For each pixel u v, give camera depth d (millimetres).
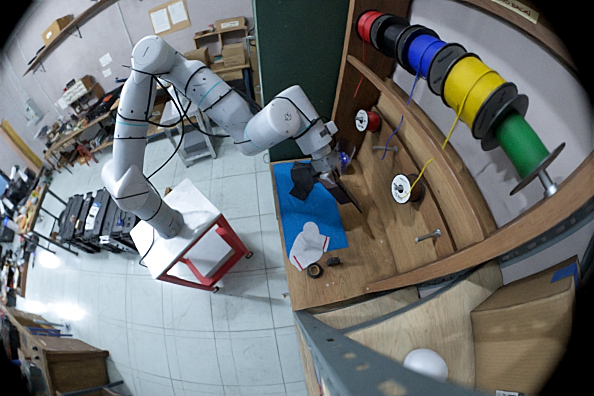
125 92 311
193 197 861
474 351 150
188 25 1525
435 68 210
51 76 957
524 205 174
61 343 513
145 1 1000
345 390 68
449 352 167
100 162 2231
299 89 462
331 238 758
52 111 1425
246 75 1784
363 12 327
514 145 116
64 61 958
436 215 434
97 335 978
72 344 631
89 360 645
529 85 98
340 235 764
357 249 733
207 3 1343
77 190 1946
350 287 656
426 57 216
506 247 129
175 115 1477
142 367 928
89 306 1126
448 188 394
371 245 739
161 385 869
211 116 468
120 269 1406
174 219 740
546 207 68
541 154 77
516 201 195
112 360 877
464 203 214
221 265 1280
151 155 2200
